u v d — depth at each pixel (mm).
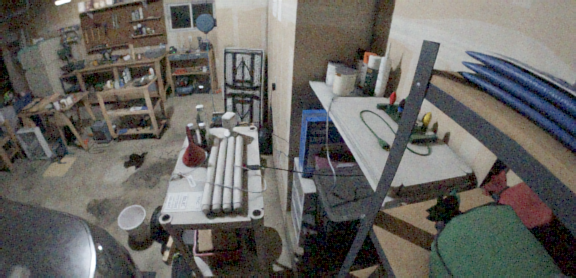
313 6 1051
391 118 858
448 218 365
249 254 958
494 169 539
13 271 556
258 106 3315
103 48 3641
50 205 1802
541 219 291
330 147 1305
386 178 408
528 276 190
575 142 134
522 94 190
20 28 2633
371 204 469
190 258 763
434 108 798
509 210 269
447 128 739
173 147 2975
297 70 1237
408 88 946
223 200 685
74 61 3571
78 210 1864
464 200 528
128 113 2731
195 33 4046
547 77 170
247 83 3185
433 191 596
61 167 2326
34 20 2716
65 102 2247
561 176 122
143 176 2452
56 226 909
